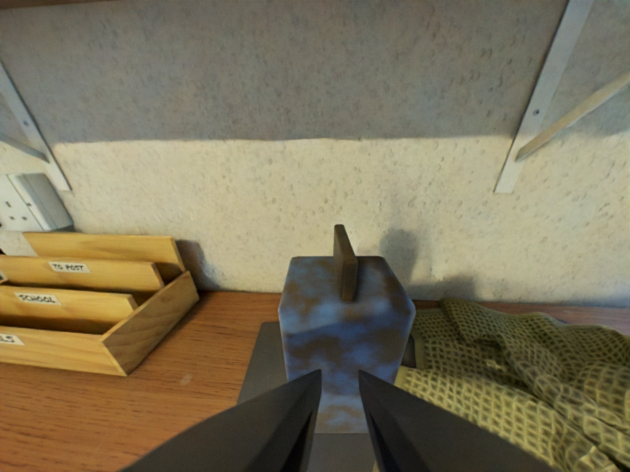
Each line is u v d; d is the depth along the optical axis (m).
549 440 0.147
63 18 0.216
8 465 0.157
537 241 0.289
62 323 0.256
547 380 0.154
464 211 0.278
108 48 0.225
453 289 0.338
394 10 0.195
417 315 0.292
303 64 0.219
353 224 0.299
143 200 0.307
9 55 0.235
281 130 0.250
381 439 0.062
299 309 0.106
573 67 0.204
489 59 0.206
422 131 0.239
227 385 0.210
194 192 0.295
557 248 0.292
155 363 0.233
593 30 0.191
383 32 0.203
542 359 0.198
